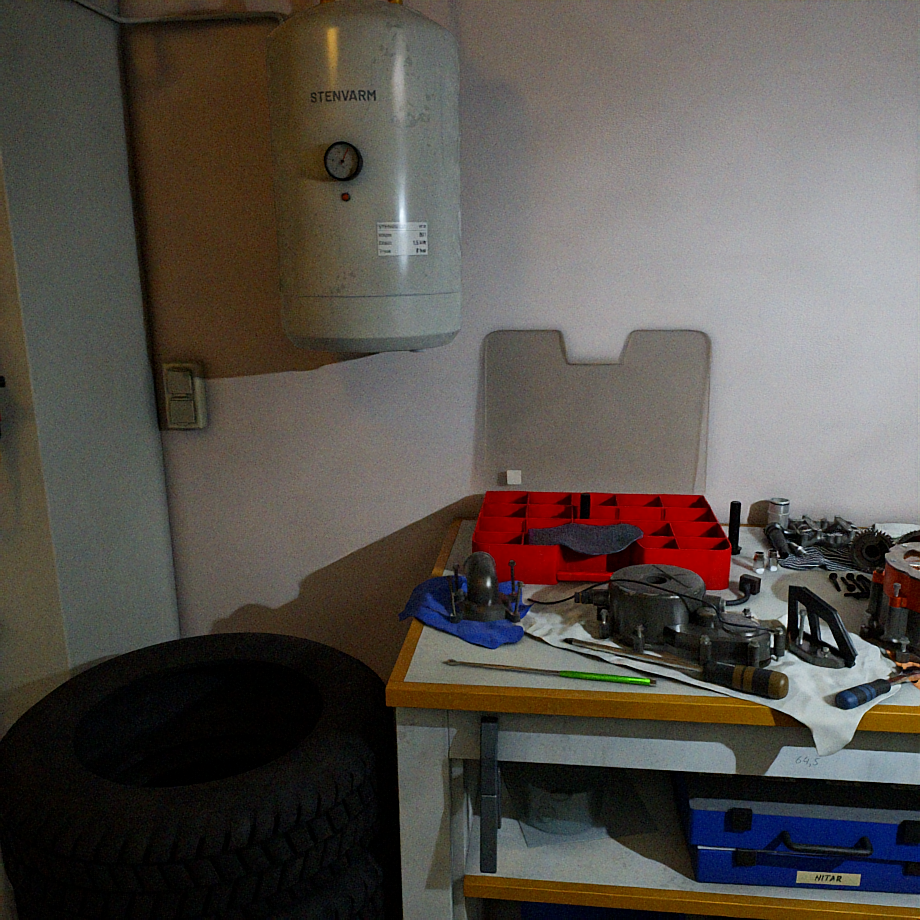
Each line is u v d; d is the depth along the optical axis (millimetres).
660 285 1740
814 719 1098
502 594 1428
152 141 1790
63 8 1543
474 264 1773
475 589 1392
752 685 1137
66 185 1561
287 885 1162
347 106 1385
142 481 1864
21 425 1490
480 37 1667
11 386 1475
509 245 1756
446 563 1634
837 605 1422
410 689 1173
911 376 1726
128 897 1099
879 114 1618
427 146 1441
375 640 2009
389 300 1465
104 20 1680
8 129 1396
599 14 1633
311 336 1503
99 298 1679
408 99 1404
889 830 1225
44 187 1495
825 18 1590
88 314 1641
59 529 1557
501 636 1319
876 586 1327
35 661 1604
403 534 1937
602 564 1574
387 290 1461
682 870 1315
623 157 1690
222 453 1941
